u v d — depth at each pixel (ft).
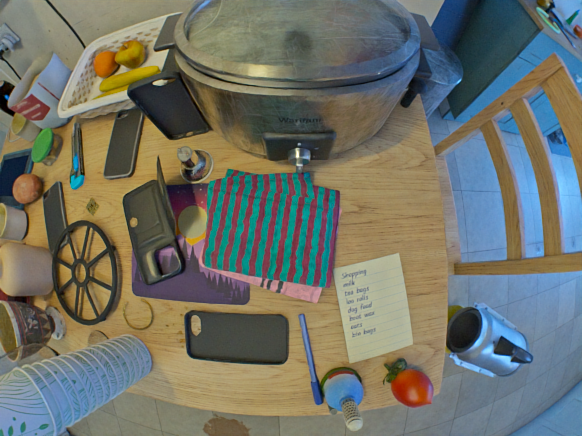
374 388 1.030
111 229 1.186
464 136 1.838
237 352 1.065
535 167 1.176
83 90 1.288
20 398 0.256
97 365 0.673
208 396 1.022
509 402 2.908
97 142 1.294
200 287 1.124
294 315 1.110
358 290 1.127
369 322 1.097
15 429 0.167
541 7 1.369
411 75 0.763
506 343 2.040
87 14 1.065
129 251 1.164
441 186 2.233
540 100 2.489
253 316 1.071
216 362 1.062
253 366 1.060
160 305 1.113
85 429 2.785
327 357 1.069
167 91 0.921
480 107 3.182
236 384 1.040
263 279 1.077
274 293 1.130
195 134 1.273
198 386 1.032
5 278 0.719
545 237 1.092
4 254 0.748
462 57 3.028
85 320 1.030
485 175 3.832
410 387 0.856
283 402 1.021
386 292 1.123
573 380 2.741
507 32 1.872
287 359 1.068
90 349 0.739
